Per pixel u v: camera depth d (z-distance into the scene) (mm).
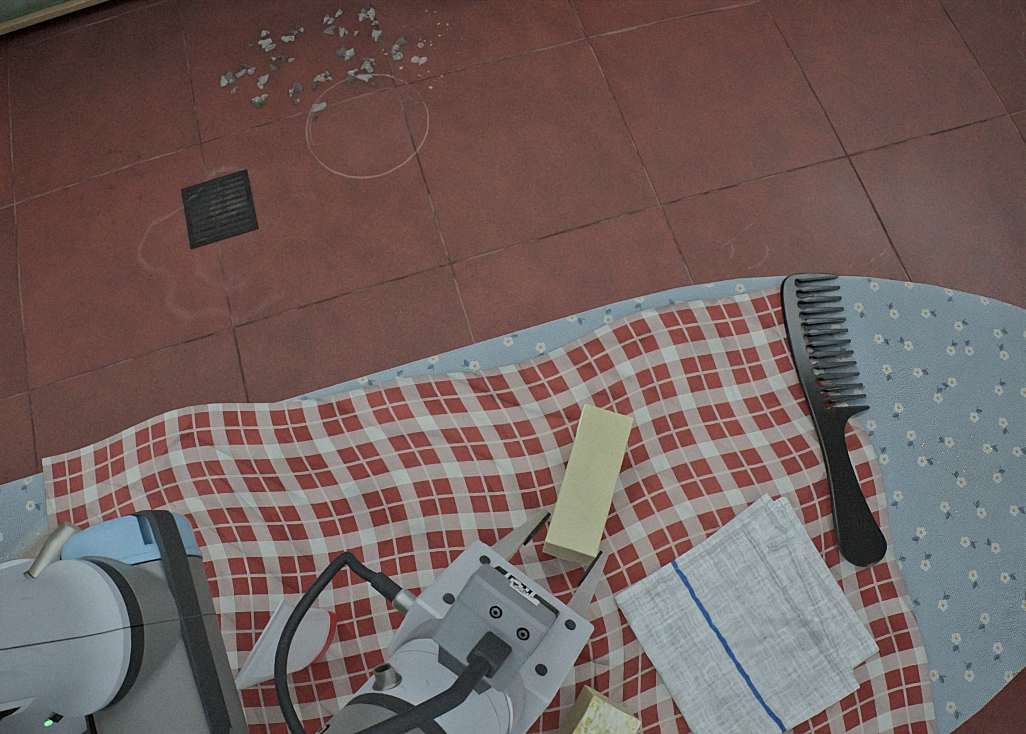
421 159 1594
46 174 1604
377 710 286
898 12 1712
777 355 552
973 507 517
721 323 560
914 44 1682
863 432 533
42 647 251
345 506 524
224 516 522
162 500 526
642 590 497
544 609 294
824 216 1544
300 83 1660
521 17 1707
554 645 366
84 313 1501
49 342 1483
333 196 1571
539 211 1553
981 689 479
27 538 519
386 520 521
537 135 1608
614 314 565
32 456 1412
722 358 551
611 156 1591
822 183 1568
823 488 522
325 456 534
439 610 353
